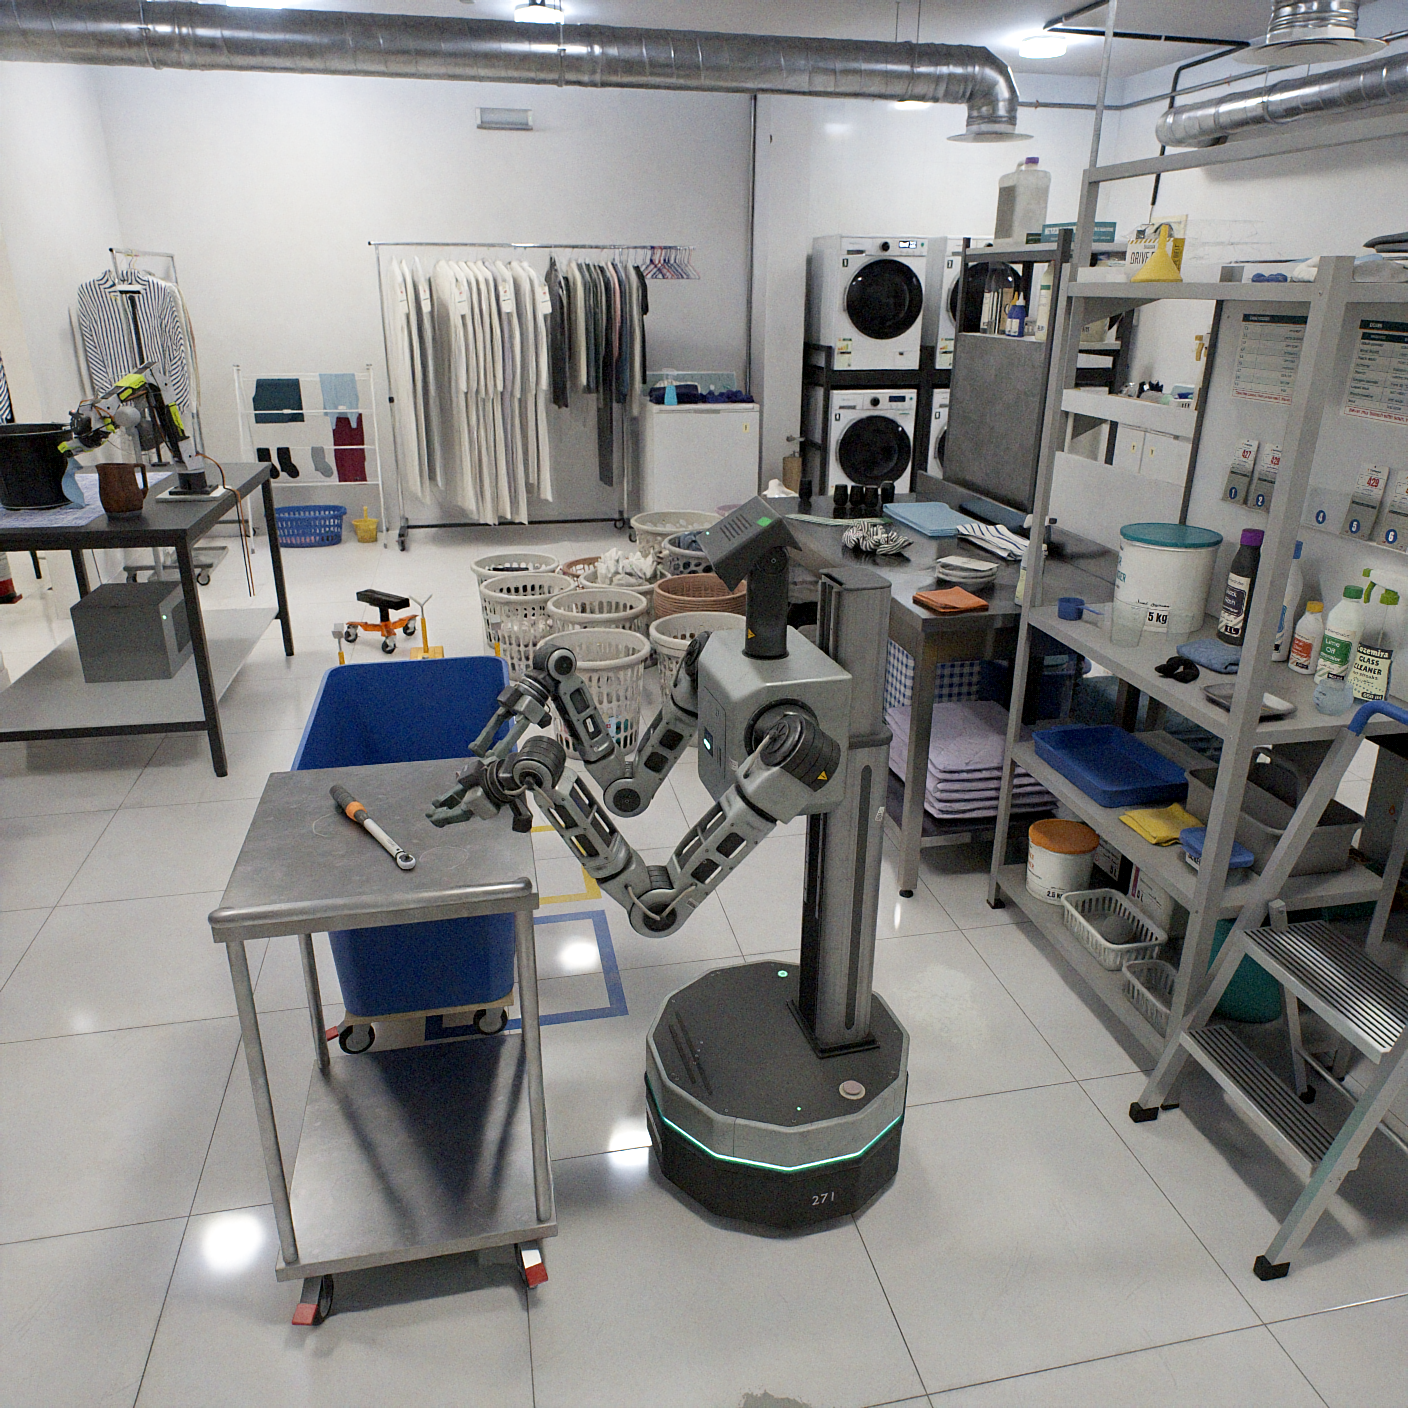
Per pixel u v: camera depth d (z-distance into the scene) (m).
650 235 7.306
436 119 6.800
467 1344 1.795
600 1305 1.865
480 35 5.028
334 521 7.132
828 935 2.002
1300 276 1.829
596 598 4.696
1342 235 5.814
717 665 1.846
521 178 7.019
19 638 5.289
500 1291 1.890
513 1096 2.137
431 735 2.904
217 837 3.419
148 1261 1.942
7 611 5.715
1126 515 3.149
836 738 1.762
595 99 6.946
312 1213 1.865
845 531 3.529
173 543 3.521
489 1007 2.440
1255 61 3.790
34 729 3.657
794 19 5.979
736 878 3.208
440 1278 1.913
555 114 6.929
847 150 7.367
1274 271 2.511
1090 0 5.531
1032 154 7.634
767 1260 1.954
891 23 6.052
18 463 3.646
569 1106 2.315
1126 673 2.343
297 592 6.106
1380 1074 1.810
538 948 2.863
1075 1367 1.765
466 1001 2.417
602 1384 1.732
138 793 3.707
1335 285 1.719
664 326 7.536
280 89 6.572
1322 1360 1.780
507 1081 2.177
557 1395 1.714
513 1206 1.882
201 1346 1.788
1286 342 2.395
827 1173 1.950
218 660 4.307
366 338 7.166
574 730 2.125
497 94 6.822
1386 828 2.901
